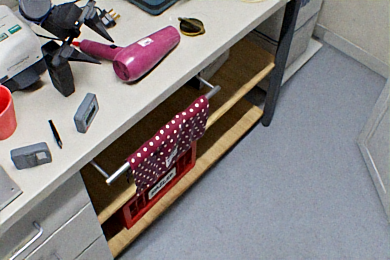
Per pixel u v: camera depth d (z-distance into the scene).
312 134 2.132
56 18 0.841
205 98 1.173
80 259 1.316
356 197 1.928
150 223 1.741
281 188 1.950
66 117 1.031
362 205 1.904
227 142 1.967
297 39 2.198
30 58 1.040
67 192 1.049
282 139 2.110
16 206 0.887
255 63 1.825
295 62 2.368
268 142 2.098
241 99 2.118
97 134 1.004
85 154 0.974
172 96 1.706
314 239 1.806
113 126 1.019
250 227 1.835
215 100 1.700
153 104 1.085
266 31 2.055
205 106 1.175
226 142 1.967
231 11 1.278
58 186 0.958
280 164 2.026
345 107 2.241
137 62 1.044
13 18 1.037
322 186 1.960
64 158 0.963
